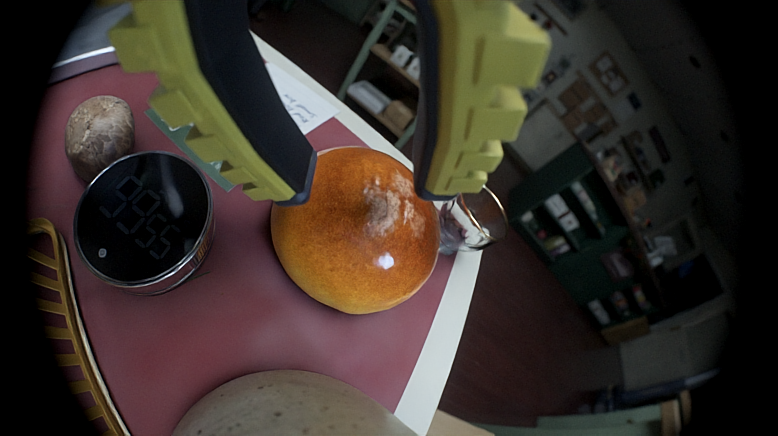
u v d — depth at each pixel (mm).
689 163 1957
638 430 208
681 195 2240
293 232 91
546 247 1929
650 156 2325
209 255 96
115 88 91
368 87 1549
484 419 857
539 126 2763
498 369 1066
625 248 1494
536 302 1597
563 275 1960
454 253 194
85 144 54
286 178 64
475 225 142
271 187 65
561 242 1829
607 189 1466
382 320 130
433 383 123
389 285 98
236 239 108
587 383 1489
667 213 2517
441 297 162
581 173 1426
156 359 60
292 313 106
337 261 89
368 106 1435
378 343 121
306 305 112
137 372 52
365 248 91
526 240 1958
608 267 1657
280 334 97
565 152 1807
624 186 2786
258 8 1456
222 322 85
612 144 2594
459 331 154
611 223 1580
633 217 1346
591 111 2497
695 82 1003
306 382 60
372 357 114
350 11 2739
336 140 187
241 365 80
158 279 64
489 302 1298
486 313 1237
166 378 59
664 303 1462
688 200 2187
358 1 2612
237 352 82
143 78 108
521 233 1944
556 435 350
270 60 197
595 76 2230
